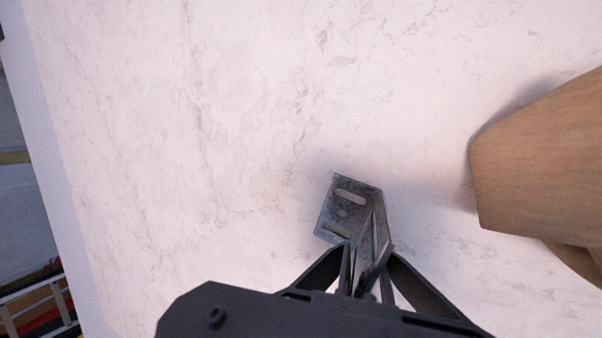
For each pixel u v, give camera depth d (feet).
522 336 0.402
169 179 0.812
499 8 0.329
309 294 0.263
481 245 0.402
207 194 0.730
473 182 0.365
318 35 0.458
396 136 0.430
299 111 0.514
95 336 1.715
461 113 0.376
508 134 0.307
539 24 0.314
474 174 0.354
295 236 0.596
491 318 0.420
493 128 0.332
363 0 0.408
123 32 0.756
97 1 0.788
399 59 0.401
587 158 0.225
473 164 0.356
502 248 0.389
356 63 0.436
